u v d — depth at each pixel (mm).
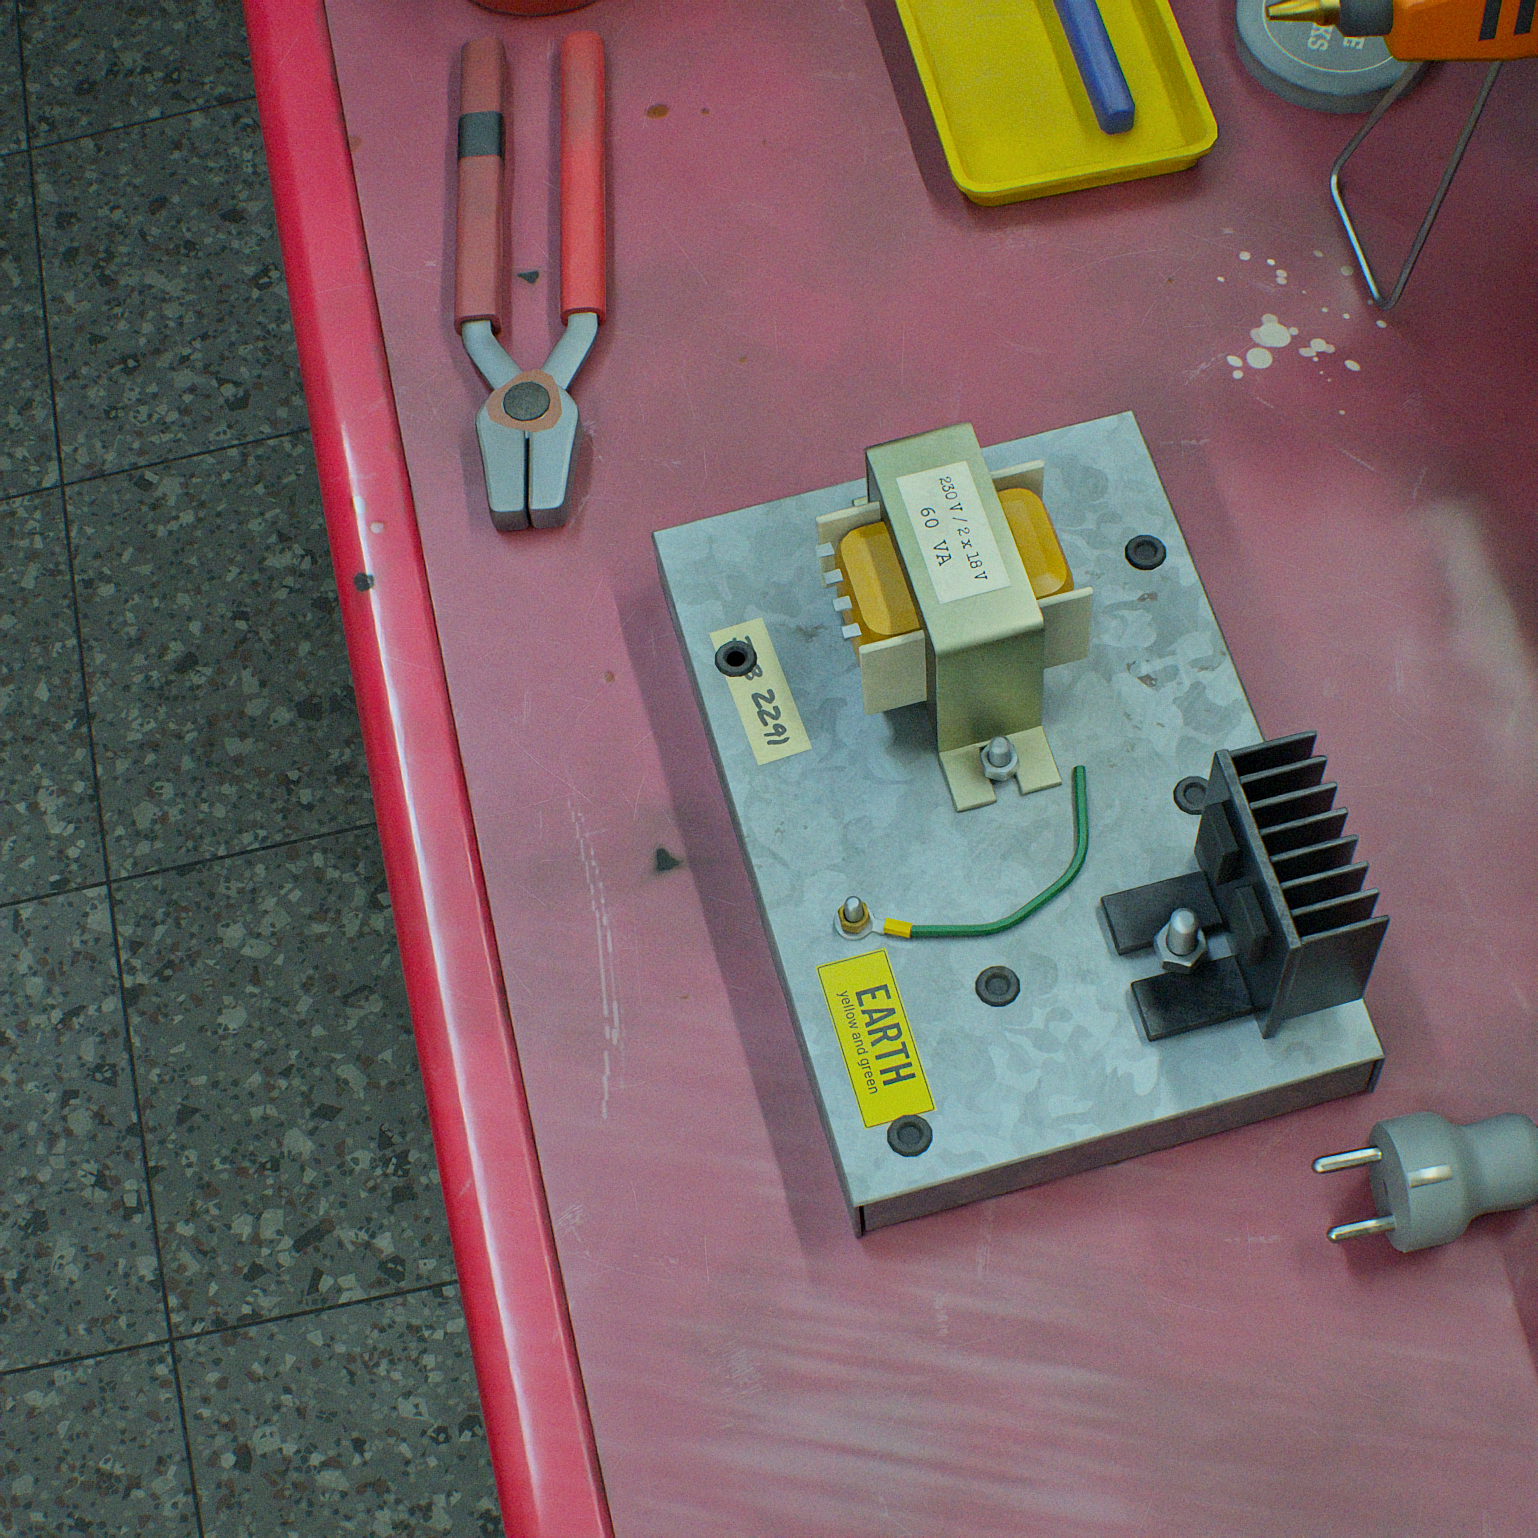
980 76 1002
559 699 908
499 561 931
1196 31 1010
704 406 952
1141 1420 799
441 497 943
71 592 1939
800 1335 816
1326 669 896
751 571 891
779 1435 803
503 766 899
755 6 1026
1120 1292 815
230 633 1917
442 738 905
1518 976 848
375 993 1799
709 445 945
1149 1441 796
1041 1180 824
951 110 996
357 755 1871
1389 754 882
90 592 1938
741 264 976
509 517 926
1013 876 842
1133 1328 810
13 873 1850
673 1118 846
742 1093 848
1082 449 903
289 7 1040
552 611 922
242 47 2140
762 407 950
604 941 872
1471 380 939
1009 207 980
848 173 990
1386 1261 814
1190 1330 809
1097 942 831
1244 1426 796
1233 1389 801
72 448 1990
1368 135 986
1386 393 939
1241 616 906
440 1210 1735
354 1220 1735
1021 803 852
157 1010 1802
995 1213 828
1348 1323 807
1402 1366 800
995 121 993
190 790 1868
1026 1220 826
